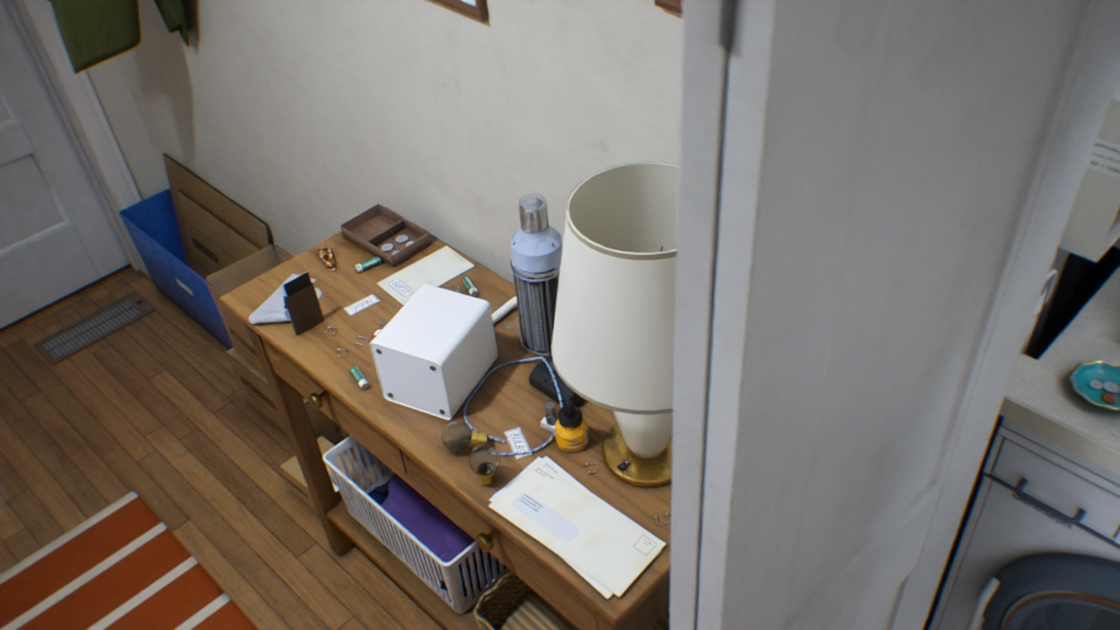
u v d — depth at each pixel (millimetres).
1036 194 843
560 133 1482
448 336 1483
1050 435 1320
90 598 2257
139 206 2958
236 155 2513
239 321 2380
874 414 866
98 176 2939
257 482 2492
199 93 2467
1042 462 1405
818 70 508
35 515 2455
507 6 1415
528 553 1350
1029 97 751
